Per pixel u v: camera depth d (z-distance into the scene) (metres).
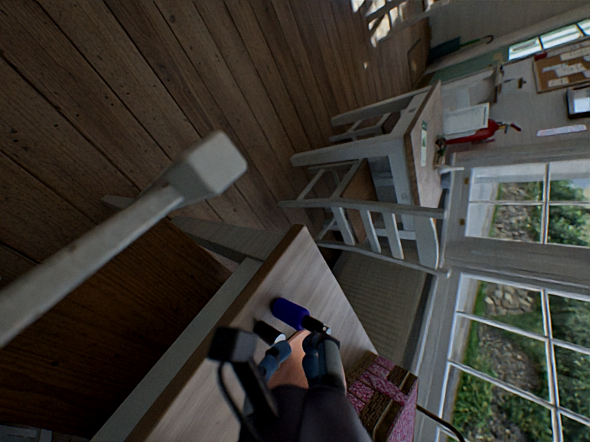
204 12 0.935
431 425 0.980
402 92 2.929
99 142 0.714
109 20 0.712
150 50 0.801
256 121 1.176
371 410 0.447
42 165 0.627
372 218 1.341
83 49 0.673
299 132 1.439
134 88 0.773
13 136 0.586
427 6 1.959
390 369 0.595
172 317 0.504
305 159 1.300
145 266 0.457
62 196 0.661
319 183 1.645
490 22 3.360
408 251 1.547
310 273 0.418
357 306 1.402
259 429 0.119
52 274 0.094
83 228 0.699
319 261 0.438
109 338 0.420
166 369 0.310
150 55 0.802
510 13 3.203
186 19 0.884
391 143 0.941
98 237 0.107
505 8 3.196
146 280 0.460
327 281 0.466
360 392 0.494
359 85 2.014
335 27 1.667
